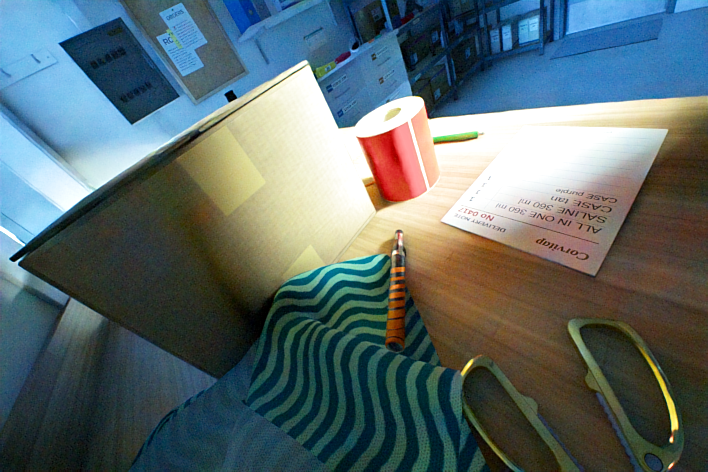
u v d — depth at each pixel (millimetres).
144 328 193
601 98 1704
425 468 143
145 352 372
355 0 2035
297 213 274
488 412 158
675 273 164
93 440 289
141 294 188
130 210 176
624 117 286
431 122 508
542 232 228
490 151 354
